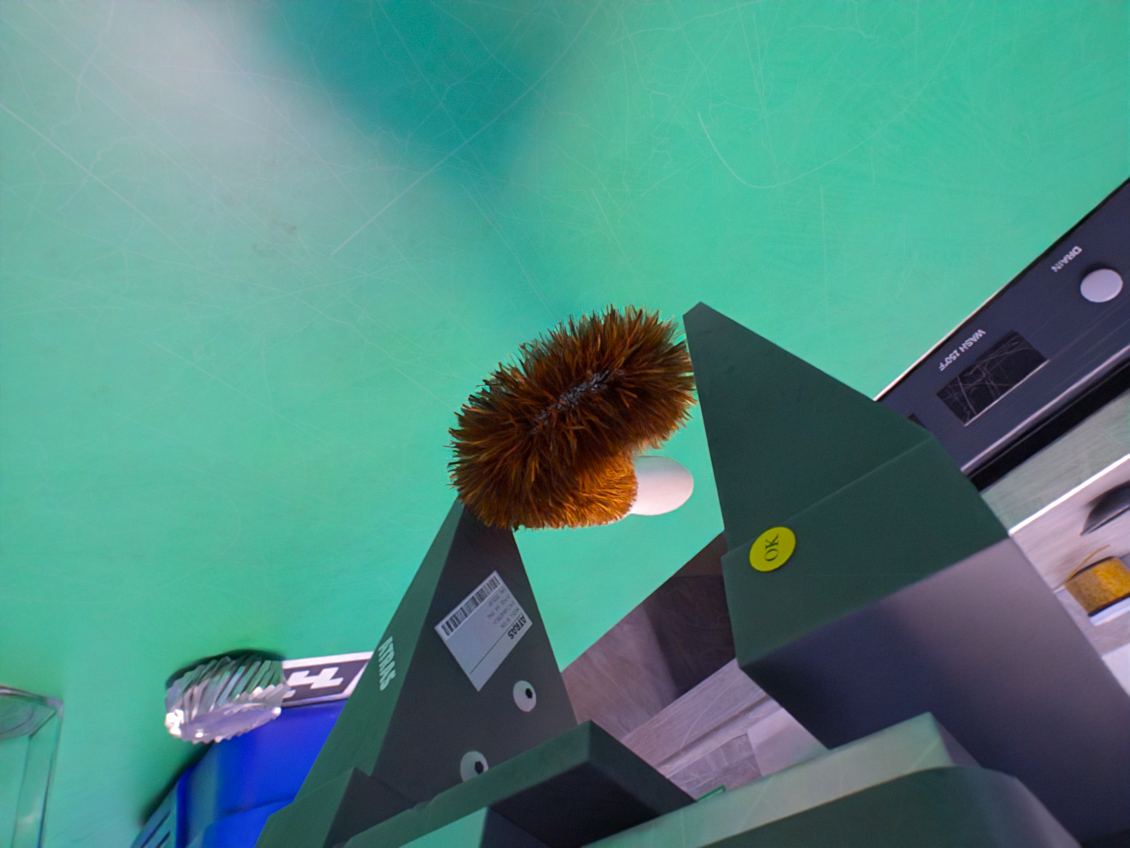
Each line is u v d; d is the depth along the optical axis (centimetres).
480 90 18.2
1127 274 46.1
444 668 11.7
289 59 16.0
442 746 10.7
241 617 35.1
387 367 25.0
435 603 12.4
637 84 19.8
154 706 39.3
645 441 13.8
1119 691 5.3
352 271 21.2
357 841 7.3
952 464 5.4
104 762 42.8
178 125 16.2
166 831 45.7
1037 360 49.8
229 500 27.6
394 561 36.5
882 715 5.7
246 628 36.2
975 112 26.0
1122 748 5.6
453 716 11.2
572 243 23.6
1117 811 6.1
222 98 16.1
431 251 21.7
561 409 10.8
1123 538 77.7
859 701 5.6
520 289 24.4
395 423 27.6
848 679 5.5
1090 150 30.7
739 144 23.0
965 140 27.0
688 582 115.4
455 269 22.6
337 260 20.7
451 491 33.2
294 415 25.2
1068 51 25.3
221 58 15.5
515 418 11.3
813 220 27.4
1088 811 6.2
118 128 15.8
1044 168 30.5
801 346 34.7
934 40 22.6
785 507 7.0
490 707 12.0
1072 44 25.1
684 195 23.8
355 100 17.2
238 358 22.2
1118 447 45.8
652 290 27.1
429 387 26.7
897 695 5.5
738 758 129.6
